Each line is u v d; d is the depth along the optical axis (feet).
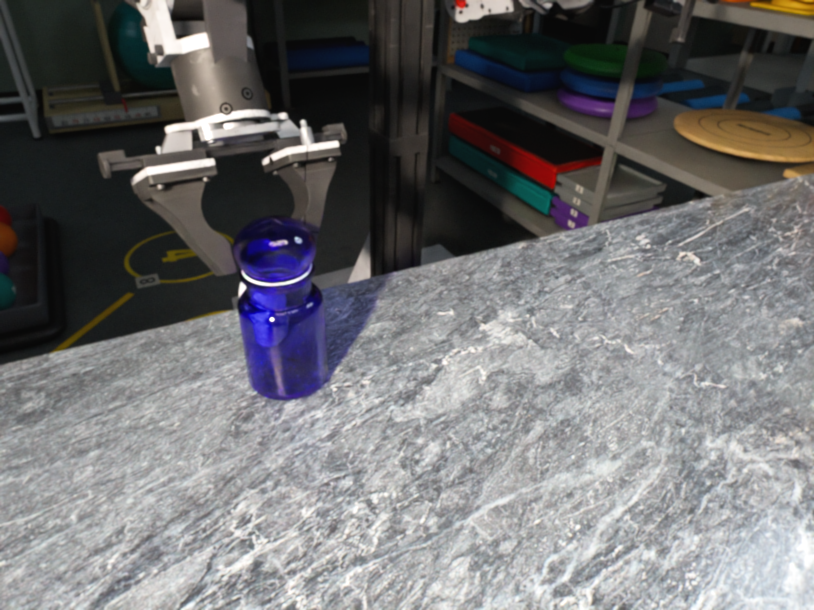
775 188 2.713
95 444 1.340
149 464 1.298
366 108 11.923
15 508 1.196
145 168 1.196
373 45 2.492
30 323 5.458
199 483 1.261
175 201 1.222
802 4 4.166
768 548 1.175
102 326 5.726
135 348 1.624
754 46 5.780
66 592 1.057
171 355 1.604
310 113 11.532
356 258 6.959
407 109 2.548
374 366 1.593
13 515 1.182
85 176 8.680
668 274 2.044
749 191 2.675
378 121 2.626
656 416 1.470
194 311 5.979
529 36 7.829
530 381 1.563
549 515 1.222
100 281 6.379
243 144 1.336
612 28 16.687
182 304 6.073
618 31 16.900
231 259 1.307
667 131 5.830
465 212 8.082
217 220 7.651
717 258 2.149
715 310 1.869
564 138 7.565
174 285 6.361
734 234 2.313
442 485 1.276
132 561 1.110
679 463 1.348
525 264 2.070
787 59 17.256
